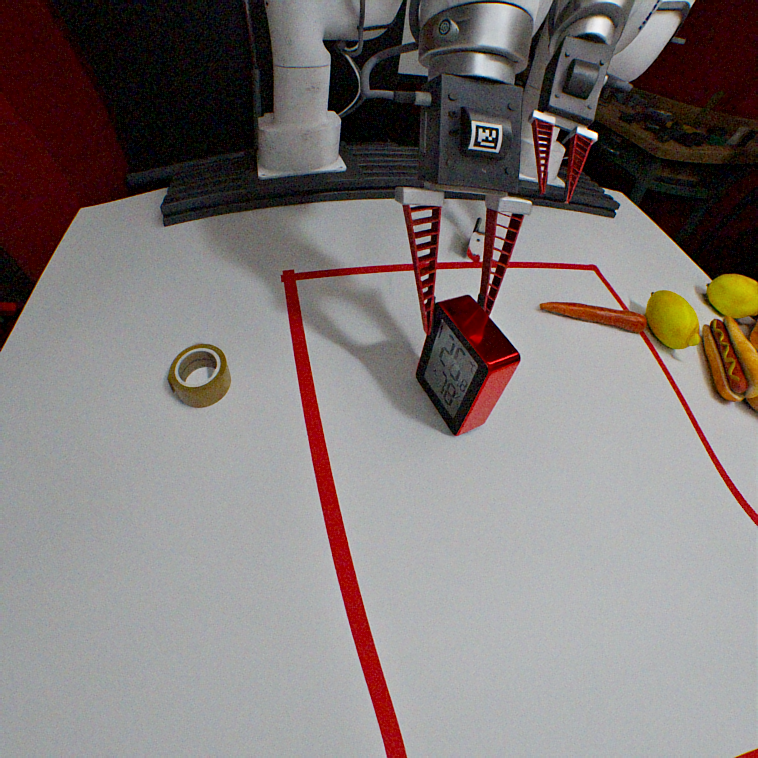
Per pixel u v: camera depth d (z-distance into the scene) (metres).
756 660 0.260
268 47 0.826
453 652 0.256
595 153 2.131
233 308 0.424
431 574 0.292
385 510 0.318
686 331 0.422
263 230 0.511
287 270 0.465
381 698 0.230
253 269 0.463
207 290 0.437
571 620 0.271
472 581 0.290
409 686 0.238
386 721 0.220
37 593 0.234
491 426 0.372
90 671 0.213
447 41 0.187
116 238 0.496
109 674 0.213
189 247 0.483
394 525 0.312
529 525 0.320
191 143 1.001
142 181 1.027
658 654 0.254
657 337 0.472
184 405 0.351
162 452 0.322
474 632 0.266
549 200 0.640
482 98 0.212
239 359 0.386
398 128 3.024
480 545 0.308
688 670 0.249
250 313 0.422
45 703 0.204
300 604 0.268
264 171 0.521
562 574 0.296
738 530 0.325
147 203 0.556
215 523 0.295
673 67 1.578
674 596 0.282
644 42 0.417
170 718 0.204
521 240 0.563
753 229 1.365
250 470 0.324
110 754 0.194
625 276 0.562
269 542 0.293
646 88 1.690
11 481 0.278
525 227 0.590
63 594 0.236
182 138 0.975
